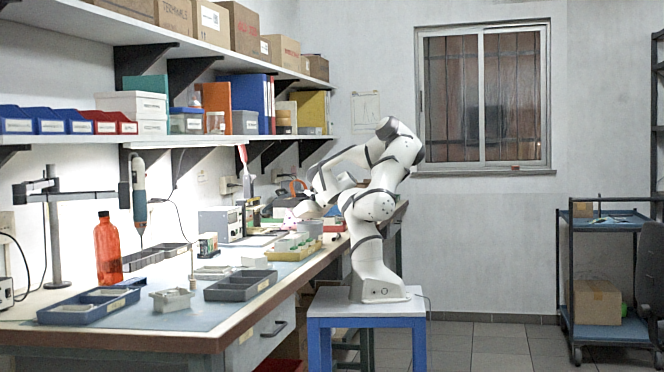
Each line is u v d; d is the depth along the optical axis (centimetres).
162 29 211.5
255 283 178.0
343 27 466.0
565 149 439.0
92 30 201.6
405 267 468.6
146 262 212.2
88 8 172.3
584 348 398.4
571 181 439.7
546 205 444.3
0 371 179.0
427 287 466.2
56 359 158.7
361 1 461.8
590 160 436.1
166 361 141.6
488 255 455.2
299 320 314.7
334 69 469.6
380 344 416.7
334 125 472.5
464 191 455.6
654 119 421.8
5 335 144.8
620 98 429.3
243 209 262.4
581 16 430.9
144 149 234.1
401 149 235.6
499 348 402.5
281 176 404.9
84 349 145.8
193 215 296.8
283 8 433.2
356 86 467.0
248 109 315.2
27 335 143.6
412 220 465.1
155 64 264.5
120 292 168.8
